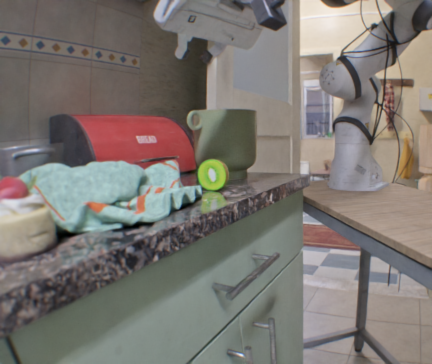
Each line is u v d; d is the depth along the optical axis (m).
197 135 0.661
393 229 0.544
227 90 1.121
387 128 3.649
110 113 0.827
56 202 0.311
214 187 0.544
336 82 0.850
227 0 0.437
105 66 0.780
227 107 1.132
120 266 0.251
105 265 0.234
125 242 0.263
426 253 0.424
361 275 1.291
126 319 0.274
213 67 1.039
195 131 0.666
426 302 1.782
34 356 0.171
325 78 0.863
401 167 3.638
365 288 1.297
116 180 0.362
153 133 0.734
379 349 1.176
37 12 0.527
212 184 0.544
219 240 0.445
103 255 0.233
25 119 0.562
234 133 0.652
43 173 0.333
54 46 0.603
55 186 0.312
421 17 0.659
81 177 0.333
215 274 0.436
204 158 0.660
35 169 0.330
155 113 1.028
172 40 1.057
